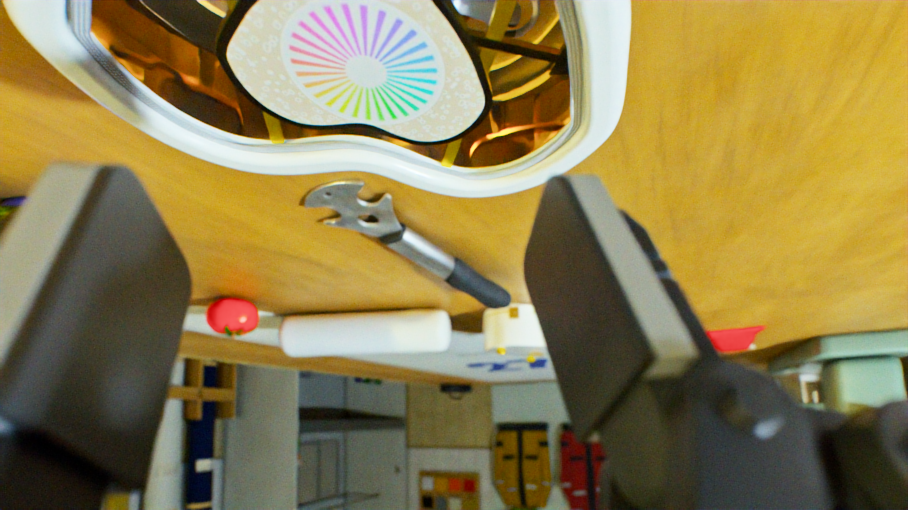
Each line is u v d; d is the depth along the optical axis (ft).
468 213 1.064
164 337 0.197
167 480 8.413
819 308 2.135
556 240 0.214
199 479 9.040
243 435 10.059
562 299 0.213
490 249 1.296
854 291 1.845
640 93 0.677
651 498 0.170
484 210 1.050
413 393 13.208
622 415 0.176
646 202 1.025
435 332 1.867
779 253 1.376
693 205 1.044
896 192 1.014
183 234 1.148
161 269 0.200
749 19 0.559
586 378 0.194
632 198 1.004
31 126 0.734
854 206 1.075
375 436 13.571
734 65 0.630
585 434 0.200
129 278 0.174
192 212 1.029
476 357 3.585
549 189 0.218
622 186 0.951
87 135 0.756
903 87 0.686
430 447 12.788
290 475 9.293
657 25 0.562
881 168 0.911
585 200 0.198
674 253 1.355
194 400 8.894
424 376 5.138
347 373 4.639
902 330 2.727
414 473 12.954
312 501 12.672
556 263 0.217
